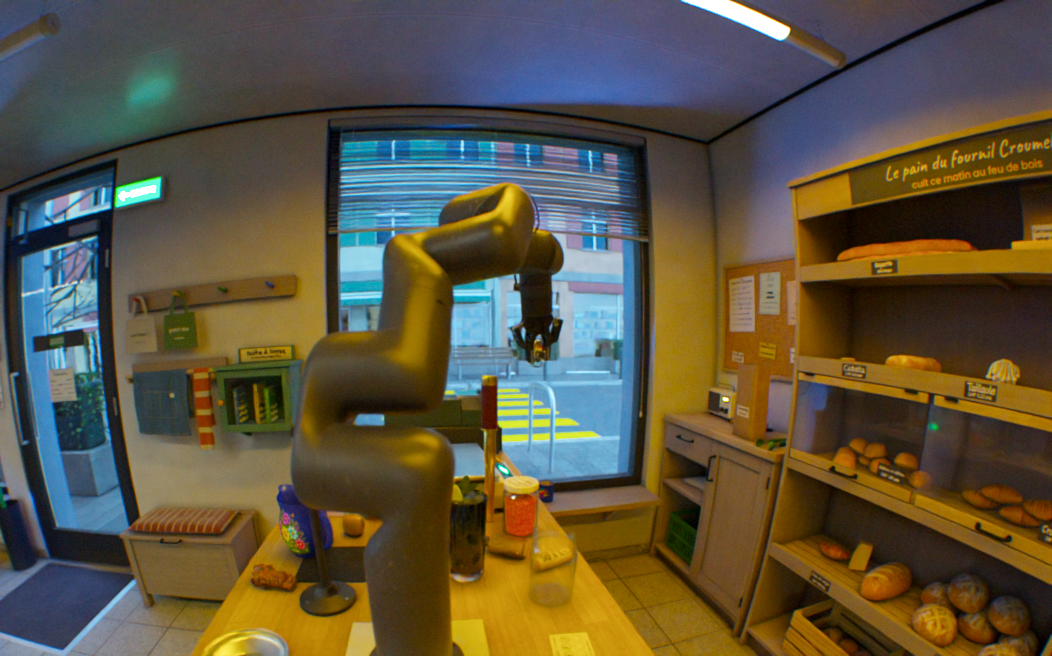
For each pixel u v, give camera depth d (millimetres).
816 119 1230
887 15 599
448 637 457
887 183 776
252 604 612
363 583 699
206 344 1958
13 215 1537
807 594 1492
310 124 1807
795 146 1400
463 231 496
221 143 1763
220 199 1826
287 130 1798
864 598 971
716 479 1810
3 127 1020
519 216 518
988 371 704
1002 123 347
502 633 567
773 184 1605
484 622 594
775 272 1699
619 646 517
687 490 2102
